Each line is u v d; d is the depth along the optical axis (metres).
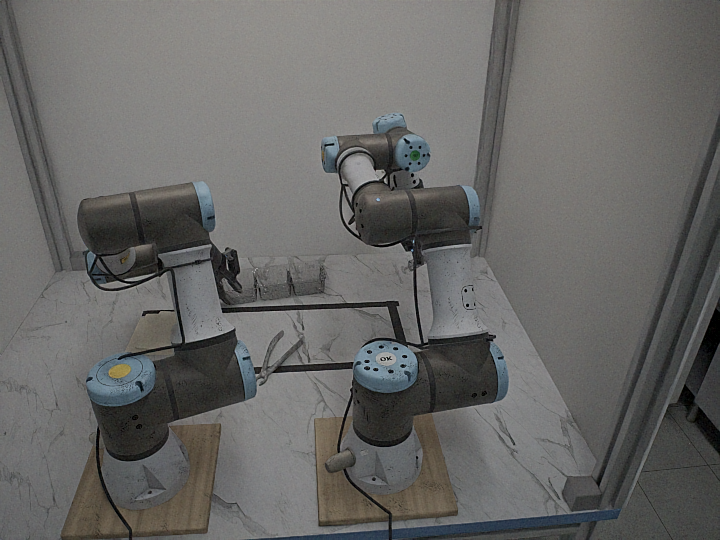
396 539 0.860
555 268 1.063
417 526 0.822
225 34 1.194
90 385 0.744
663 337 0.678
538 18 1.089
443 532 0.835
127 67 1.208
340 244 1.477
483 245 1.472
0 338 1.126
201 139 1.304
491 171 1.368
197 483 0.863
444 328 0.827
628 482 0.817
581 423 0.977
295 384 1.073
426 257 0.855
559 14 1.000
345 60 1.245
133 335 1.185
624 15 0.796
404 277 1.401
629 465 0.800
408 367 0.786
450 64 1.270
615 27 0.822
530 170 1.164
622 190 0.825
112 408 0.743
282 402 1.032
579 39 0.932
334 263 1.452
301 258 1.471
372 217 0.805
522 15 1.168
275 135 1.315
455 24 1.227
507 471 0.908
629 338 0.820
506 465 0.918
